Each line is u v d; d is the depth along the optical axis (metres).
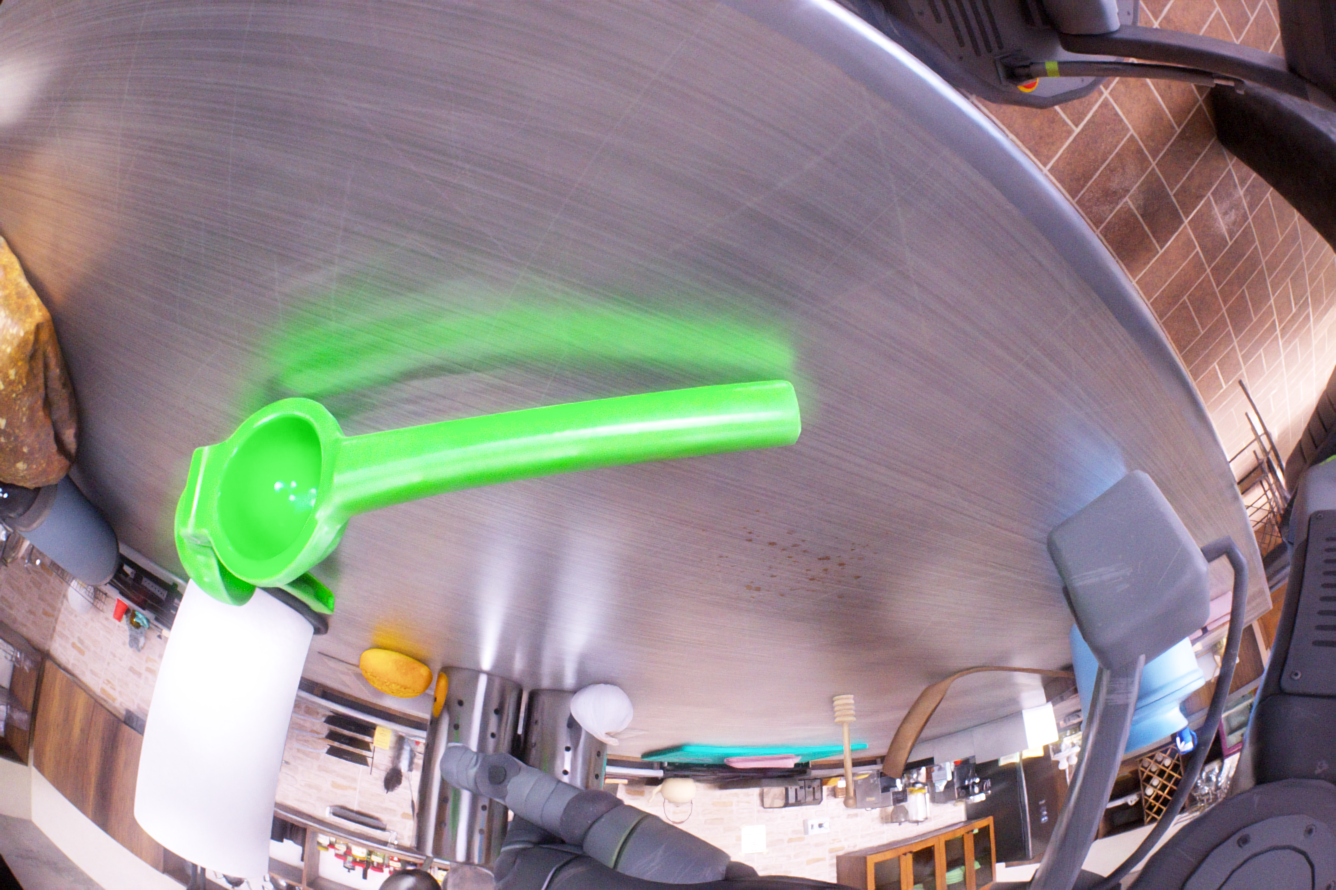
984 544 0.193
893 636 0.282
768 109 0.076
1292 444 1.528
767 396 0.116
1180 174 0.738
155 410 0.136
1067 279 0.096
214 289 0.097
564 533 0.185
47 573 0.940
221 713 0.201
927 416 0.134
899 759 0.341
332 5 0.053
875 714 0.528
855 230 0.094
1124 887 1.782
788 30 0.065
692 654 0.300
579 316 0.112
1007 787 2.876
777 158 0.083
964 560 0.204
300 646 0.297
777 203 0.090
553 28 0.065
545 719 0.386
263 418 0.123
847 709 0.402
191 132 0.062
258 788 0.200
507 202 0.090
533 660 0.332
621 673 0.344
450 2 0.058
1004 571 0.217
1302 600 0.056
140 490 0.198
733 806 2.579
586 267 0.102
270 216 0.085
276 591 0.275
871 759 2.551
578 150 0.082
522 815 0.118
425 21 0.060
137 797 0.115
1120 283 0.095
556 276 0.103
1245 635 0.902
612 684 0.375
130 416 0.140
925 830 2.886
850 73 0.070
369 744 1.779
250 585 0.155
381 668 0.348
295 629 0.293
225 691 0.212
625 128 0.080
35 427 0.085
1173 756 2.236
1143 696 0.207
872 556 0.197
